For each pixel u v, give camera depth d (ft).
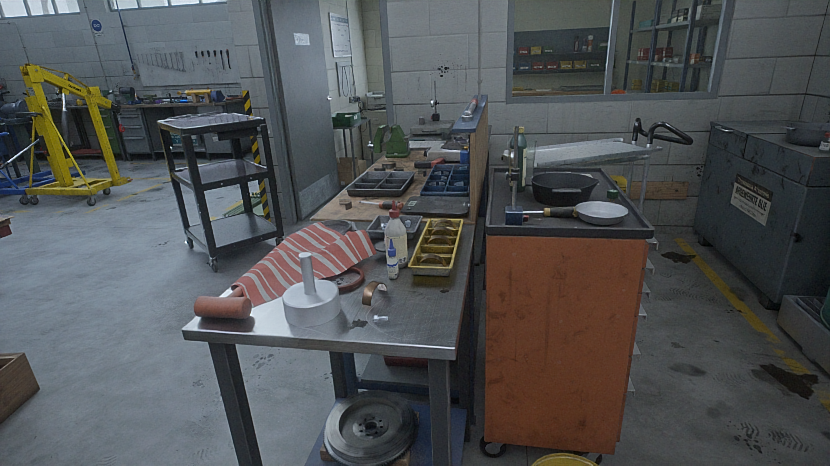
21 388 6.769
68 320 9.011
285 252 4.181
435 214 5.135
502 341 4.719
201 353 7.792
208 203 16.205
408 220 4.860
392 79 11.615
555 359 4.687
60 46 24.955
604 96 10.960
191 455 5.762
